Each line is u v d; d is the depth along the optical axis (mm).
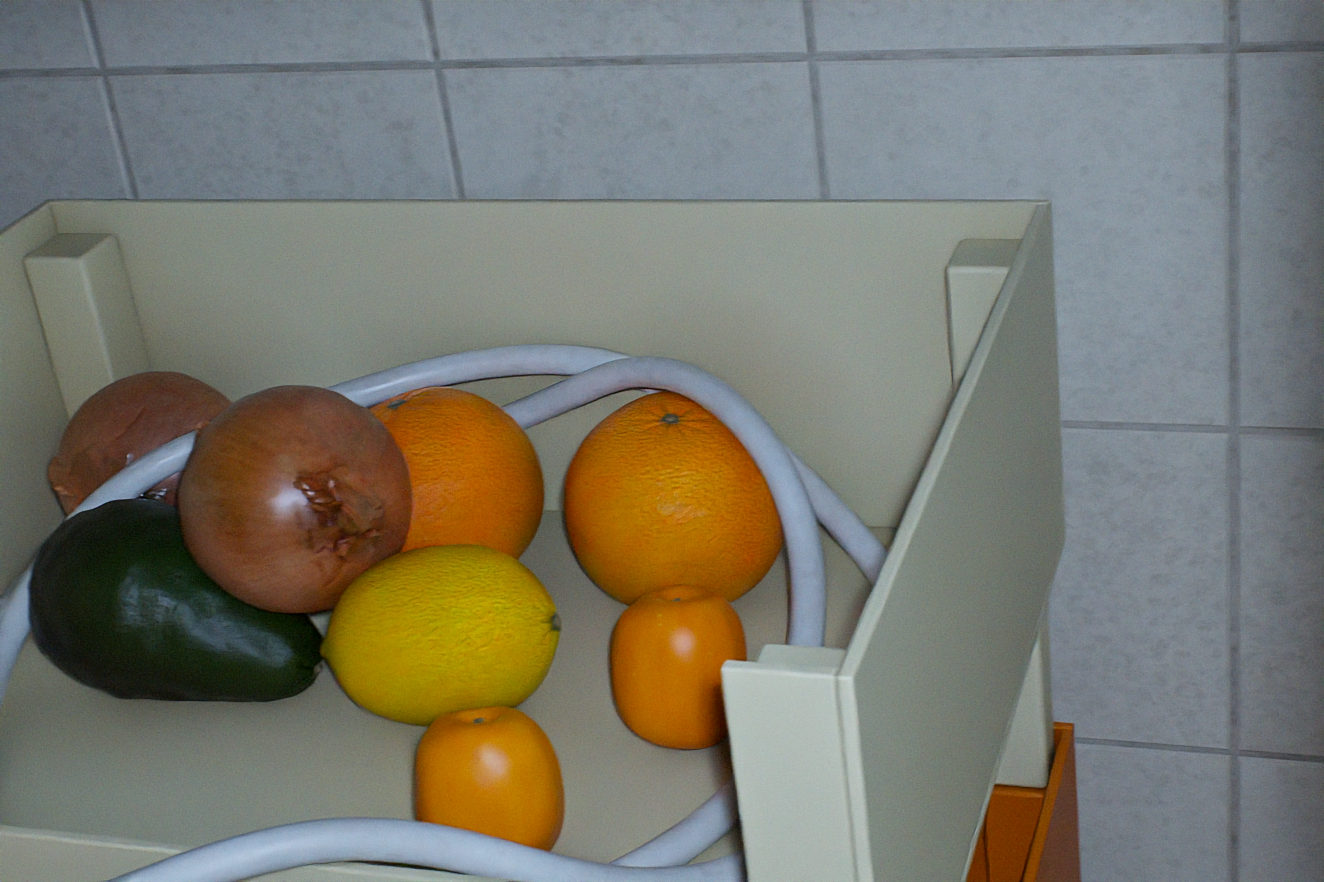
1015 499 650
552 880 553
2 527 790
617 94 816
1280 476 810
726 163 817
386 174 864
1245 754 875
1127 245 784
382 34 834
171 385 774
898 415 746
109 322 805
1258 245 770
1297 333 781
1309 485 808
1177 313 791
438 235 766
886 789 497
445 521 724
